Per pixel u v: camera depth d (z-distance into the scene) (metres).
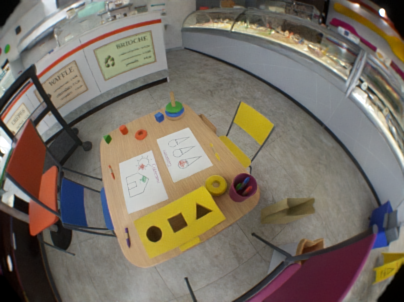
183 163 0.466
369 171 0.662
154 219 0.271
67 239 0.555
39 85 0.392
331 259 0.092
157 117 0.566
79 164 1.010
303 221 0.693
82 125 1.374
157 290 0.479
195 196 0.305
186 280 0.507
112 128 1.288
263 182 0.906
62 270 0.370
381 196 0.444
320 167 0.943
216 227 0.339
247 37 1.531
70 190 0.393
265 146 1.101
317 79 1.019
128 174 0.440
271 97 1.602
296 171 0.941
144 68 1.477
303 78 1.190
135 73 1.460
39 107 0.609
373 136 0.555
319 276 0.080
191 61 2.482
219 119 1.307
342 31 0.462
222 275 0.551
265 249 0.626
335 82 0.812
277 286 0.219
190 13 2.478
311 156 1.021
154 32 1.157
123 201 0.381
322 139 1.153
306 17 0.788
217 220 0.270
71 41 0.639
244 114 0.640
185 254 0.641
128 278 0.505
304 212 0.545
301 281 0.107
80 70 0.971
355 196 0.690
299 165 0.972
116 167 0.458
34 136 0.280
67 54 0.715
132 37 1.069
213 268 0.583
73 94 1.099
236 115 0.680
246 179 0.340
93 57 0.972
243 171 0.443
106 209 0.521
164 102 1.513
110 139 0.534
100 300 0.328
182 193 0.403
